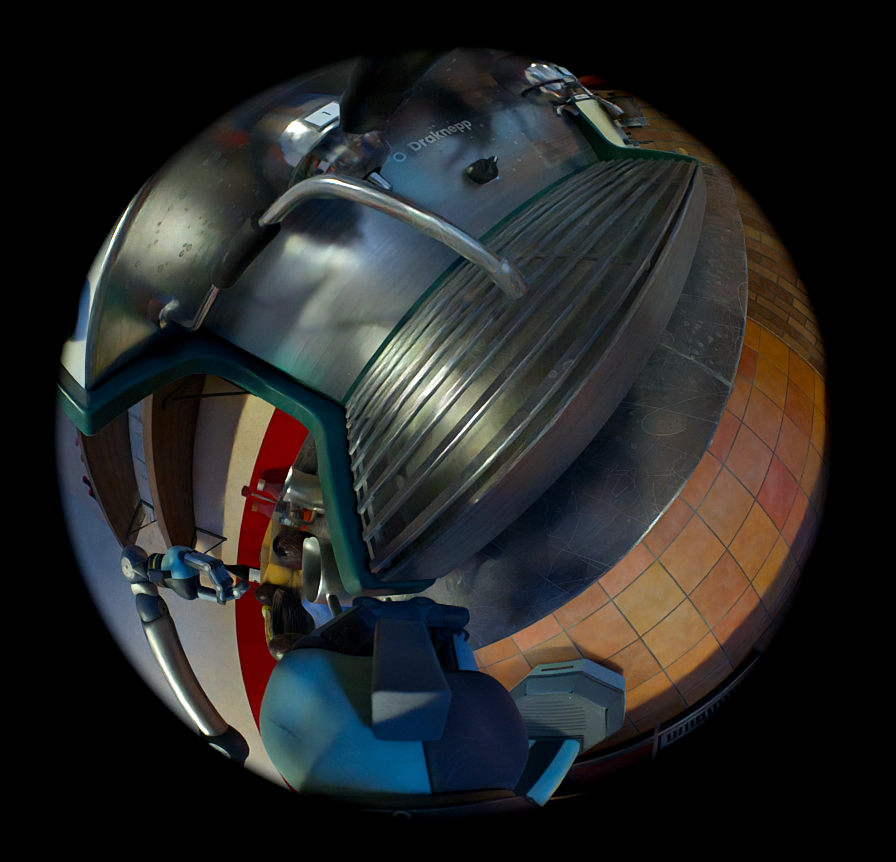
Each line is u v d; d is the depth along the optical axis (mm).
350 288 188
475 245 52
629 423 139
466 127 85
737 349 64
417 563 103
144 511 303
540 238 209
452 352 227
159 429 178
